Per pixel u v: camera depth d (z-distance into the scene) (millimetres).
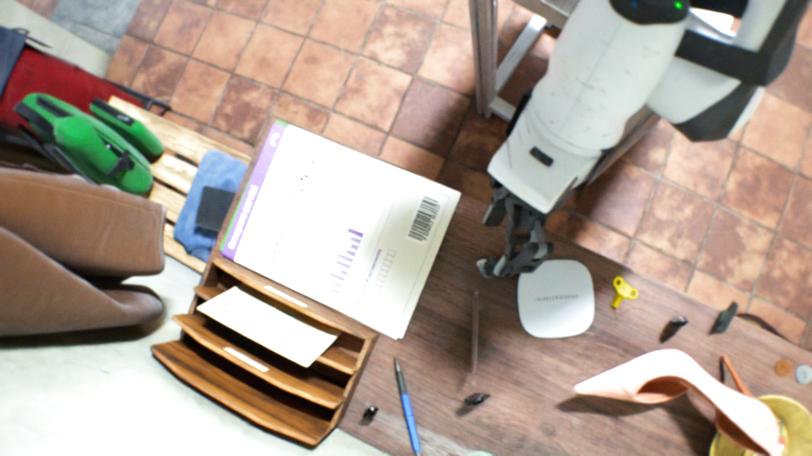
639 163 1401
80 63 1624
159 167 1198
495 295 665
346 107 1567
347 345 687
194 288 667
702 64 362
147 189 1145
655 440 613
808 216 1298
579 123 392
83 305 504
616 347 632
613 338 634
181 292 965
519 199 488
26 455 346
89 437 410
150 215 619
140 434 457
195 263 1161
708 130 396
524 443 644
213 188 1093
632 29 320
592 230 1412
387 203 696
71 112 928
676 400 613
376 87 1555
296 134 726
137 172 1095
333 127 1569
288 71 1615
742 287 1321
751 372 597
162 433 478
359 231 700
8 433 357
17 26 1339
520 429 646
